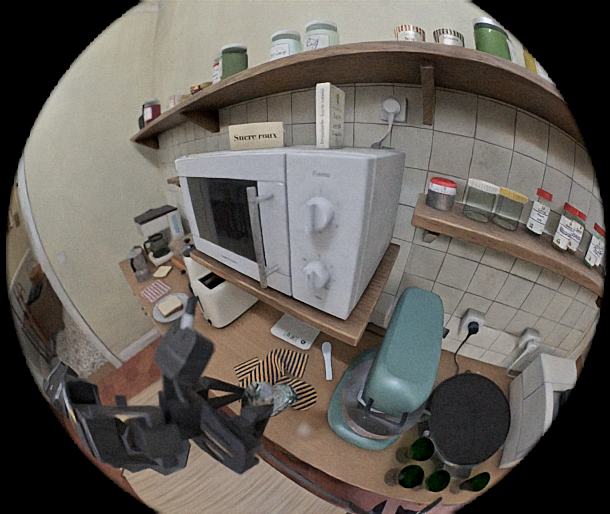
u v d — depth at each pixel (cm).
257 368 61.5
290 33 35.8
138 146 108.8
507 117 26.2
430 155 42.6
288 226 30.9
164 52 72.6
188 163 38.1
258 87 46.7
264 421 19.4
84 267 94.6
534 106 16.9
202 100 51.2
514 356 45.7
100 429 6.2
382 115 41.2
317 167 23.2
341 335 32.7
